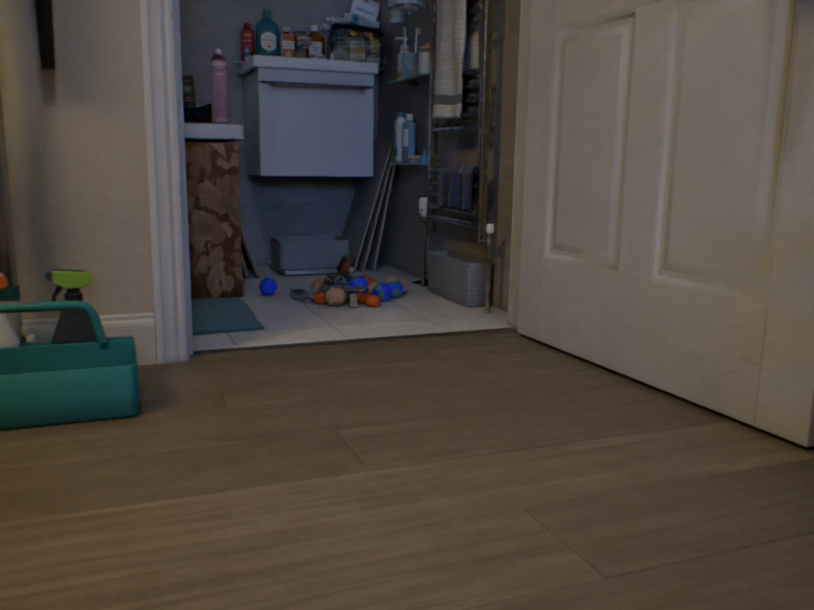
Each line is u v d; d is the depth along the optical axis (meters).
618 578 0.876
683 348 1.522
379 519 1.012
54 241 1.647
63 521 0.994
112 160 1.659
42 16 1.521
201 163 2.526
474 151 2.597
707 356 1.465
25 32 1.555
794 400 1.289
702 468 1.199
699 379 1.488
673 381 1.554
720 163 1.407
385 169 3.228
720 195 1.411
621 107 1.656
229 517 1.011
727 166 1.392
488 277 2.391
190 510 1.030
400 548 0.937
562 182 1.868
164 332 1.753
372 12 3.369
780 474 1.179
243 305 2.440
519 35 2.095
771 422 1.336
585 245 1.799
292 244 3.096
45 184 1.620
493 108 2.453
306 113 3.018
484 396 1.552
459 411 1.456
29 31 1.557
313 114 3.029
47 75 1.583
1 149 1.503
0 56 1.547
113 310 1.718
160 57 1.643
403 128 2.993
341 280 2.638
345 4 3.344
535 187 1.977
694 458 1.239
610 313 1.727
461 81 2.407
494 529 0.989
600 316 1.762
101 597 0.823
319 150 3.065
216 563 0.896
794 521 1.023
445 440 1.303
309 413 1.432
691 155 1.472
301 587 0.848
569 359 1.856
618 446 1.287
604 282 1.740
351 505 1.052
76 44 1.592
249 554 0.917
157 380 1.630
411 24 3.056
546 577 0.876
